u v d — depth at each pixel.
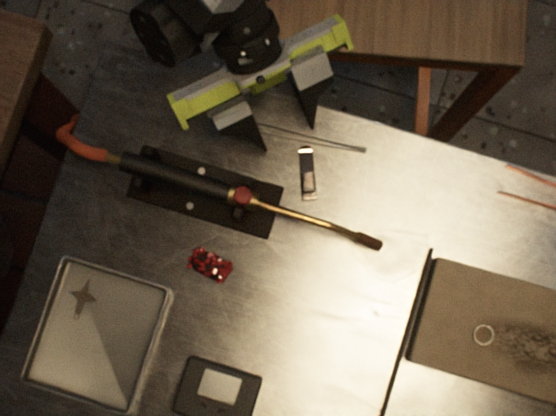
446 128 1.321
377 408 0.864
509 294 0.849
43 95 1.068
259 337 0.873
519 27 0.986
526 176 0.895
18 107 0.917
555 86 1.791
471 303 0.848
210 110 0.806
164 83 0.908
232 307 0.877
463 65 1.000
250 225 0.880
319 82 0.817
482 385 0.867
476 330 0.844
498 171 0.895
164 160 0.889
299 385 0.867
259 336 0.873
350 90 1.790
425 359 0.841
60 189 0.893
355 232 0.853
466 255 0.884
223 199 0.836
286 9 0.989
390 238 0.886
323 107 0.905
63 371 0.865
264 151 0.898
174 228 0.888
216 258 0.880
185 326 0.875
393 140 0.900
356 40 0.984
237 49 0.756
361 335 0.873
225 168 0.896
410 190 0.893
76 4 1.815
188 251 0.885
